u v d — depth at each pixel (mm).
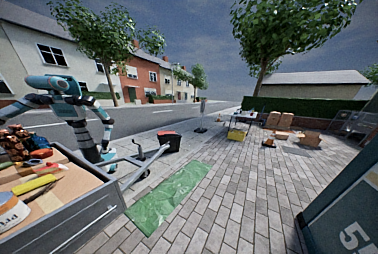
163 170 1629
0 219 351
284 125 4242
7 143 663
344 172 746
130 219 975
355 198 641
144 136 2916
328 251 686
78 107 1076
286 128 4166
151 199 1169
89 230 550
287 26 4408
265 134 3537
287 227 969
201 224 962
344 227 645
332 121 4192
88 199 507
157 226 932
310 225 886
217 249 808
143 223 949
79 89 1079
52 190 526
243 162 1928
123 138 2721
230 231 921
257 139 3066
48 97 974
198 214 1043
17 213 385
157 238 856
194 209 1089
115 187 611
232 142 2780
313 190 1388
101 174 644
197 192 1282
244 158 2060
